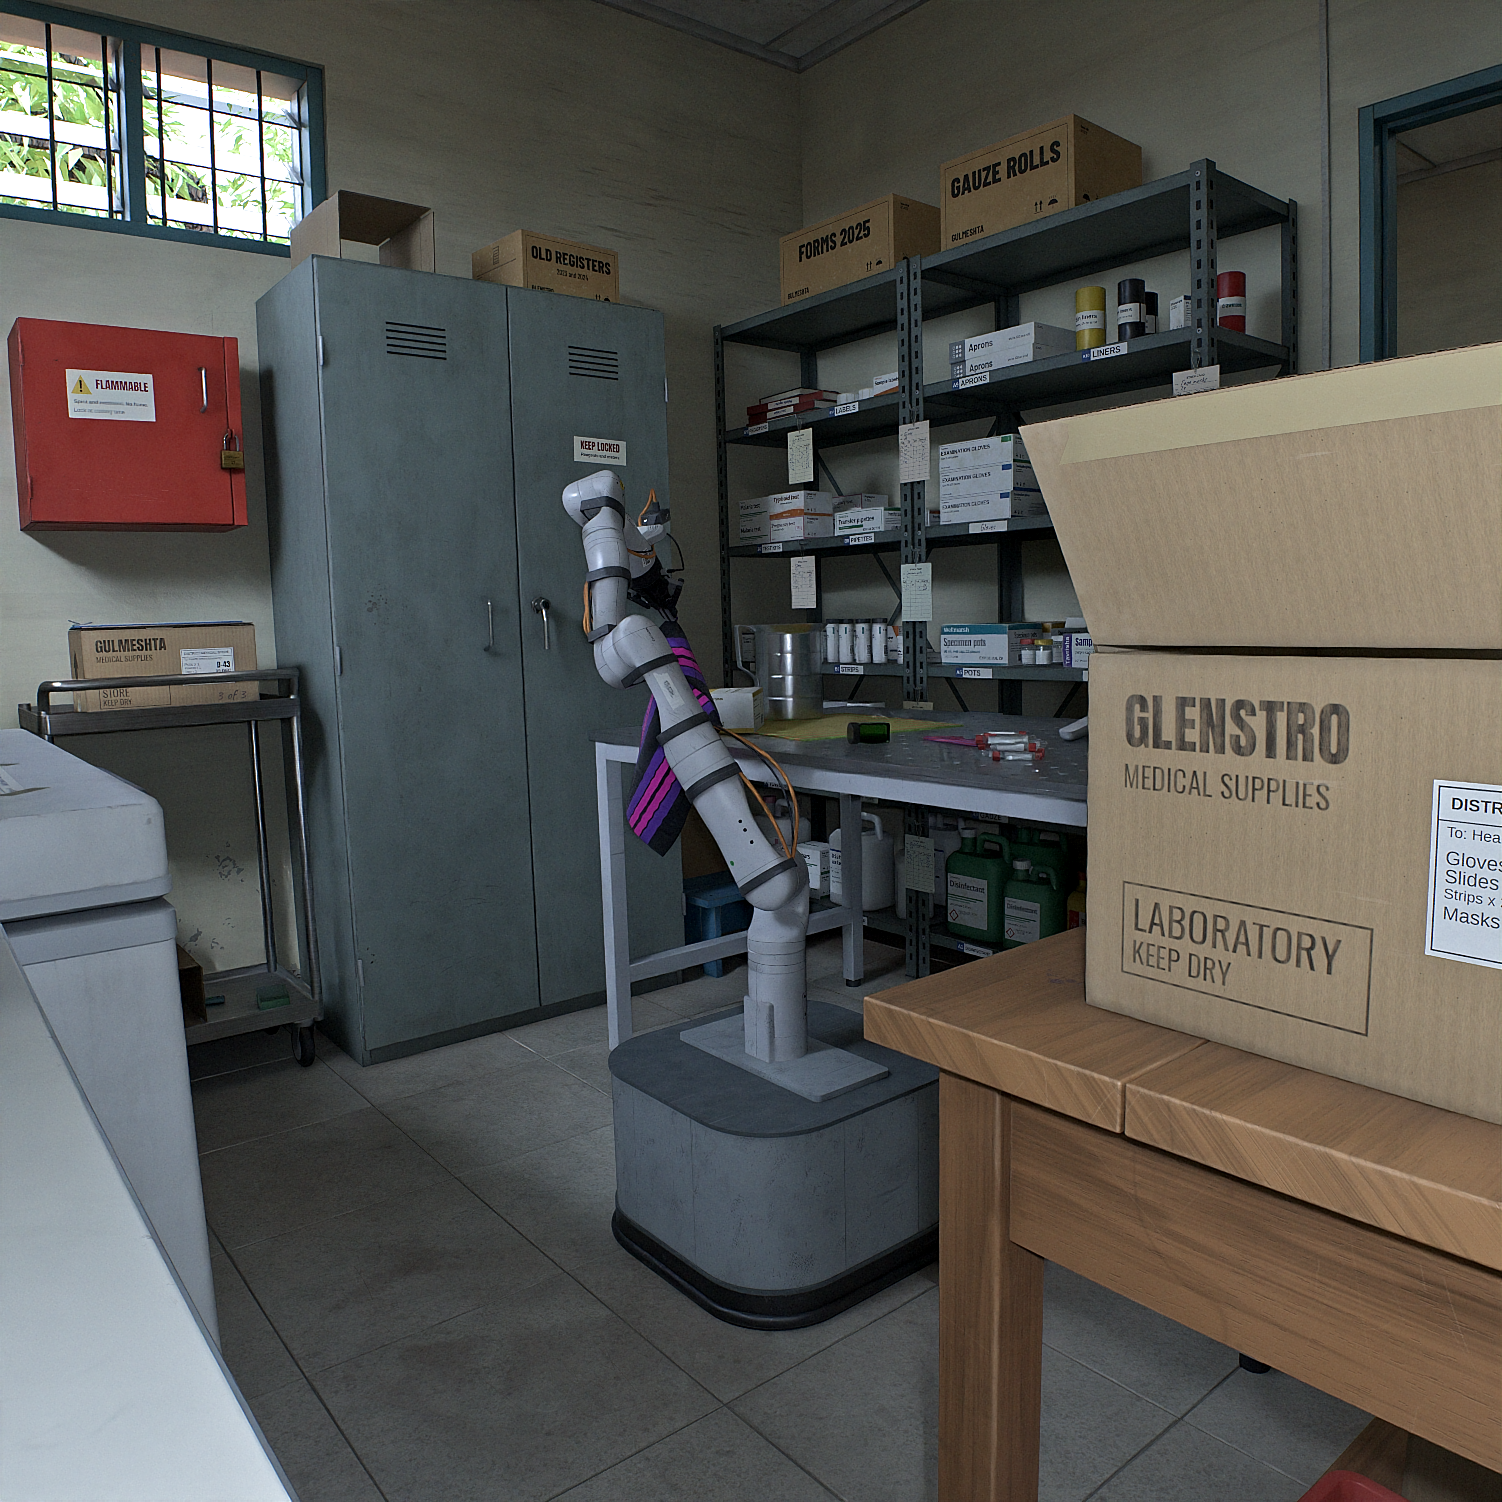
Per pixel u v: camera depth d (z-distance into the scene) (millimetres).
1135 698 576
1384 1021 487
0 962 677
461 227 3024
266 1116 2315
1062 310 3024
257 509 2752
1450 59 2225
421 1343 1558
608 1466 1318
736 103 3563
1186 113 2688
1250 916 536
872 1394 1433
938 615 3473
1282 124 2512
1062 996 635
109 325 2513
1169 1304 550
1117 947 599
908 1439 1348
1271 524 481
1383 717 477
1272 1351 508
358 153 2834
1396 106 2317
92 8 2427
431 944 2635
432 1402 1434
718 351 3530
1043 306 3069
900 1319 1592
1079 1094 534
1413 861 472
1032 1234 615
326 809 2595
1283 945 523
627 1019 2580
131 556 2582
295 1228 1871
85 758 2551
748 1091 1680
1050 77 2973
